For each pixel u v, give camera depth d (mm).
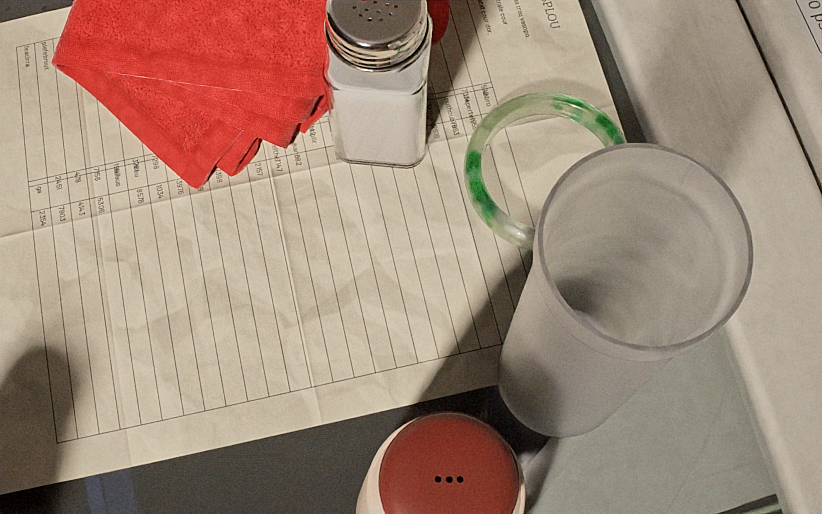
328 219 407
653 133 417
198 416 380
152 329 392
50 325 393
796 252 394
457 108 423
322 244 403
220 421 380
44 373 386
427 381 385
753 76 421
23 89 428
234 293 397
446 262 401
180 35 404
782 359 379
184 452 376
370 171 414
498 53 432
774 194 402
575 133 419
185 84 407
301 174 414
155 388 384
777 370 378
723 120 414
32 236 405
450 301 395
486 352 388
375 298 396
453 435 268
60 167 416
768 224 398
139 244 404
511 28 436
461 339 390
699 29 428
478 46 433
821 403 374
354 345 389
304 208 409
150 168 415
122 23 408
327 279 398
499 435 272
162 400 383
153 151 415
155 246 404
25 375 386
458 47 433
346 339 390
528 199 409
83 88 428
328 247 403
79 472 373
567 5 440
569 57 431
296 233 405
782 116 414
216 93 403
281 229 406
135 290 397
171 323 393
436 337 390
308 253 402
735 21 430
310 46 393
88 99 426
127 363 387
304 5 392
